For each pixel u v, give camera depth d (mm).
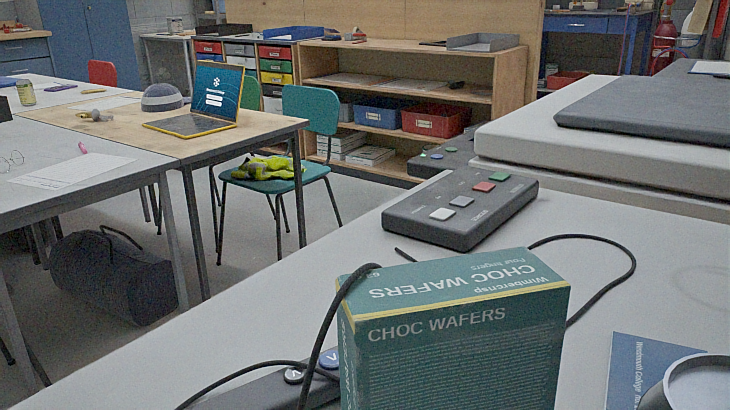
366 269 259
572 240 537
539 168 813
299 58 3641
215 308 443
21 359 1508
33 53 4537
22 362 1512
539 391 267
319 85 3844
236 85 2077
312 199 3377
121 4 5178
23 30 4532
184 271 2580
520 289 245
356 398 247
